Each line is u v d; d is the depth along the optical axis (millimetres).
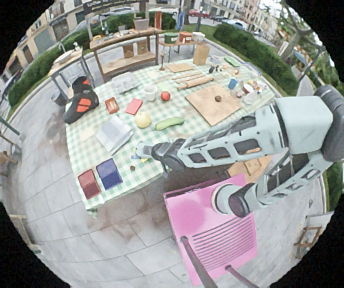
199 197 577
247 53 2736
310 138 81
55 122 1358
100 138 555
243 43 2555
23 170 863
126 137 573
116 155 544
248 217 518
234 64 1051
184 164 307
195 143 276
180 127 640
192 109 702
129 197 1075
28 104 1514
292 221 870
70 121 575
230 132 202
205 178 1225
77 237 728
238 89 861
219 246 439
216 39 3327
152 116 657
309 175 1268
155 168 536
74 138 557
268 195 222
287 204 1043
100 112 646
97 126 603
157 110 678
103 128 579
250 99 733
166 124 597
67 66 985
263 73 2489
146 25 1194
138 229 931
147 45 1863
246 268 609
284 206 1034
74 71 1079
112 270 594
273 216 984
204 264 377
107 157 535
